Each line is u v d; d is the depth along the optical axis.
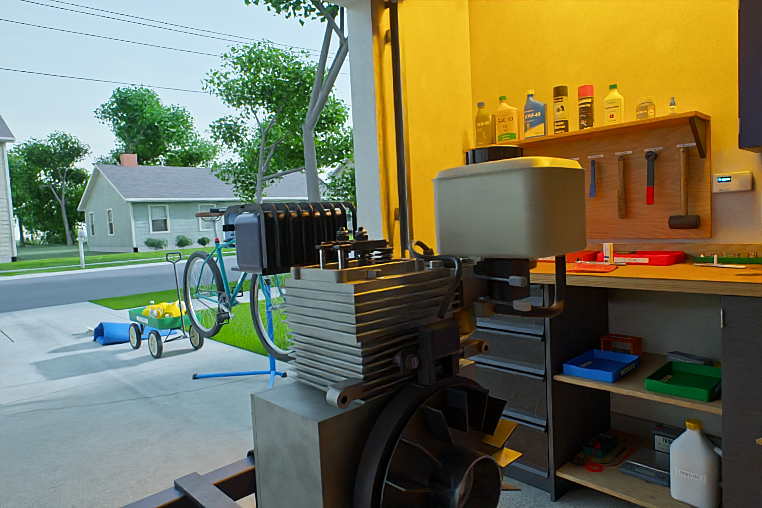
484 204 0.518
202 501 0.646
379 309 0.436
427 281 0.477
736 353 1.467
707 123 1.938
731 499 1.507
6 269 18.336
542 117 2.312
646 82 2.097
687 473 1.688
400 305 0.452
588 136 2.195
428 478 0.438
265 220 0.505
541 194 0.482
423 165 2.468
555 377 1.930
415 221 2.433
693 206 1.995
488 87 2.648
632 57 2.129
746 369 1.452
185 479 0.705
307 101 22.963
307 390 0.477
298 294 0.481
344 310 0.432
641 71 2.108
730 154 1.908
